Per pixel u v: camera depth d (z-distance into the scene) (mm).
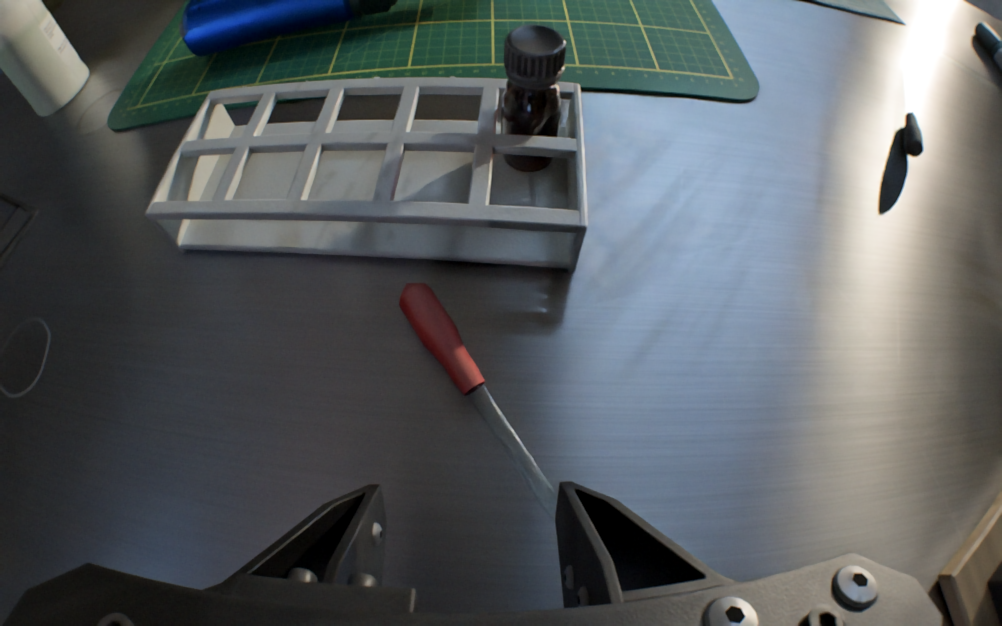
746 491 152
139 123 255
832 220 203
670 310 186
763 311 184
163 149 244
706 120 234
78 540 148
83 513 153
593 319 185
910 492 143
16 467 161
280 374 180
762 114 237
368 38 272
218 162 225
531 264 191
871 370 168
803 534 143
